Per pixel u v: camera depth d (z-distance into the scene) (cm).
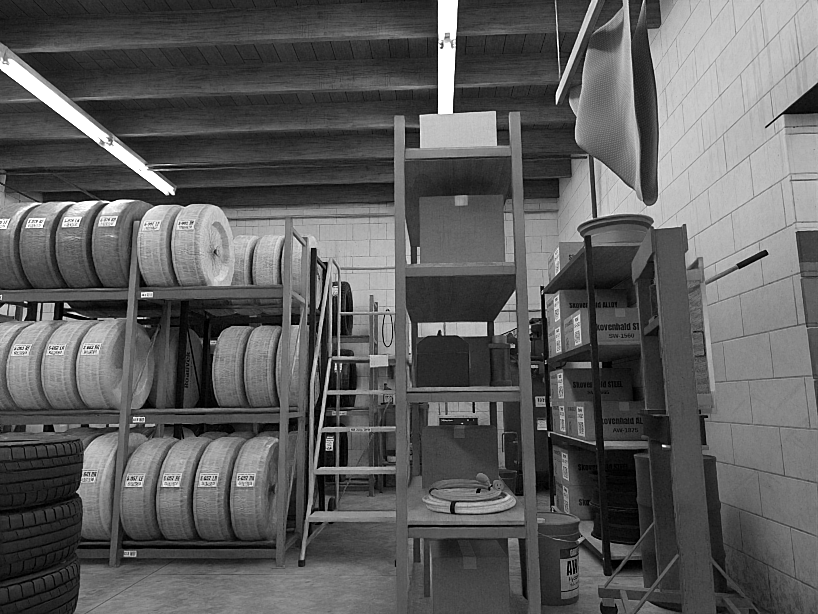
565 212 628.5
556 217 669.7
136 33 372.5
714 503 257.9
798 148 230.5
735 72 270.0
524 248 193.4
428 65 425.4
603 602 245.0
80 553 332.0
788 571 235.2
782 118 233.7
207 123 492.9
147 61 429.1
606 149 207.9
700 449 195.9
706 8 297.4
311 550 360.9
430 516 190.7
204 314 466.8
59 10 372.7
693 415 198.0
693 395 199.0
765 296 248.4
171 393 413.8
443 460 252.7
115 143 499.4
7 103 487.0
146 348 388.7
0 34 377.2
